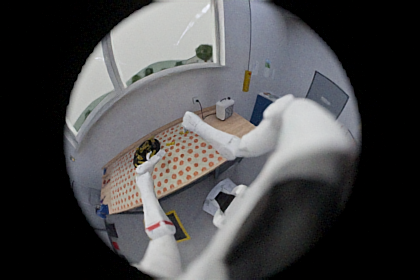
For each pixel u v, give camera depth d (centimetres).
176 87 65.2
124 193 35.4
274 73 123.3
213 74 75.0
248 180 124.7
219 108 80.7
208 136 37.3
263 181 8.5
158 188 45.3
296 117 6.0
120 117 44.0
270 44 57.7
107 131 37.5
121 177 44.9
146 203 19.3
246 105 152.8
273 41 51.6
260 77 114.0
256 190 9.1
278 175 6.8
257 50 65.8
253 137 22.0
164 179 50.4
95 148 27.8
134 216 64.6
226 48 54.3
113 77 20.7
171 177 51.8
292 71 100.5
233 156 31.6
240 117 96.2
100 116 23.0
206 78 75.0
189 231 70.4
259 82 123.0
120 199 29.9
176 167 57.3
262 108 155.0
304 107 5.8
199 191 117.6
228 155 33.4
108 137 40.7
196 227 76.3
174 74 54.8
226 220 10.9
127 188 39.5
